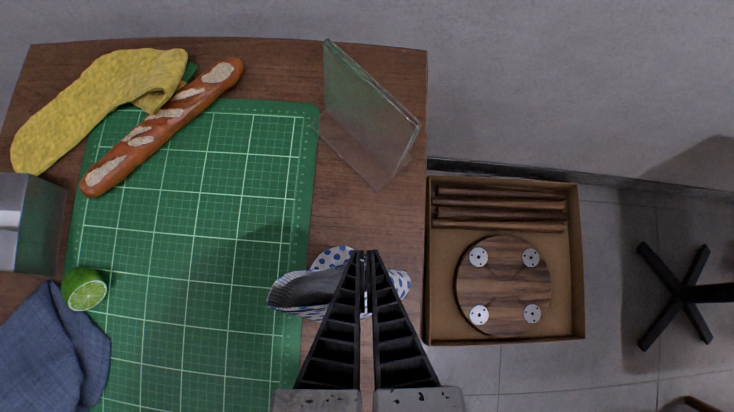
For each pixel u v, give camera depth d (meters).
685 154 0.902
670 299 1.132
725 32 0.451
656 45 0.515
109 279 0.401
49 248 0.385
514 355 1.086
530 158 1.044
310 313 0.211
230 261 0.418
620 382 1.090
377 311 0.144
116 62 0.452
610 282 1.156
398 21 0.544
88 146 0.430
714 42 0.477
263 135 0.451
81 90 0.441
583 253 1.168
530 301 1.095
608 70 0.603
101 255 0.405
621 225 1.199
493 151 1.016
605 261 1.169
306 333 0.411
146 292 0.402
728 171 0.978
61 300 0.382
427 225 1.097
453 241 1.138
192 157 0.439
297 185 0.442
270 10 0.527
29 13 0.484
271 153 0.447
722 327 1.156
